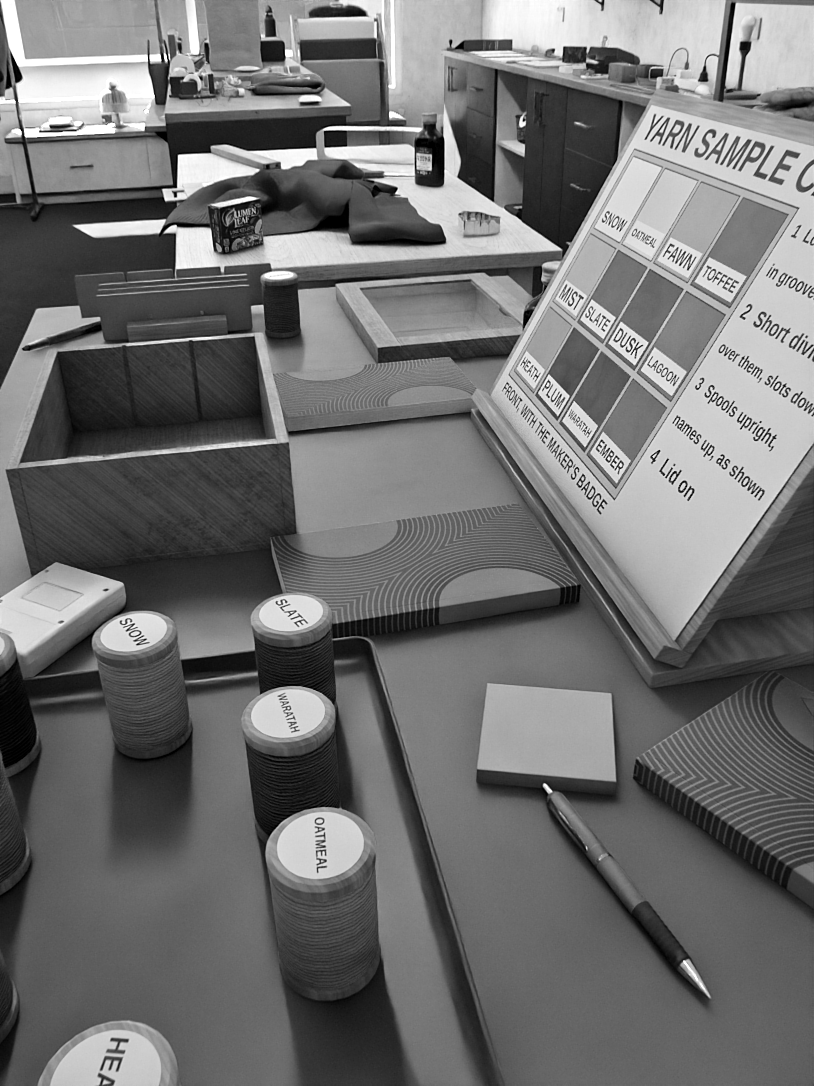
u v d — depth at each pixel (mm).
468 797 525
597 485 733
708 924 451
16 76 5847
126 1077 311
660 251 758
